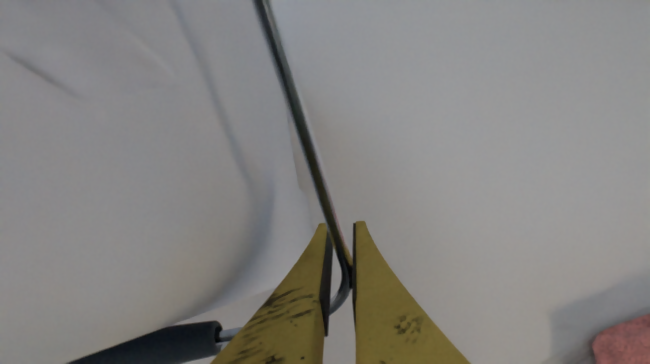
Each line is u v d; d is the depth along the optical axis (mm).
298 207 289
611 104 330
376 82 366
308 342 112
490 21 362
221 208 133
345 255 136
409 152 347
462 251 323
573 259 309
